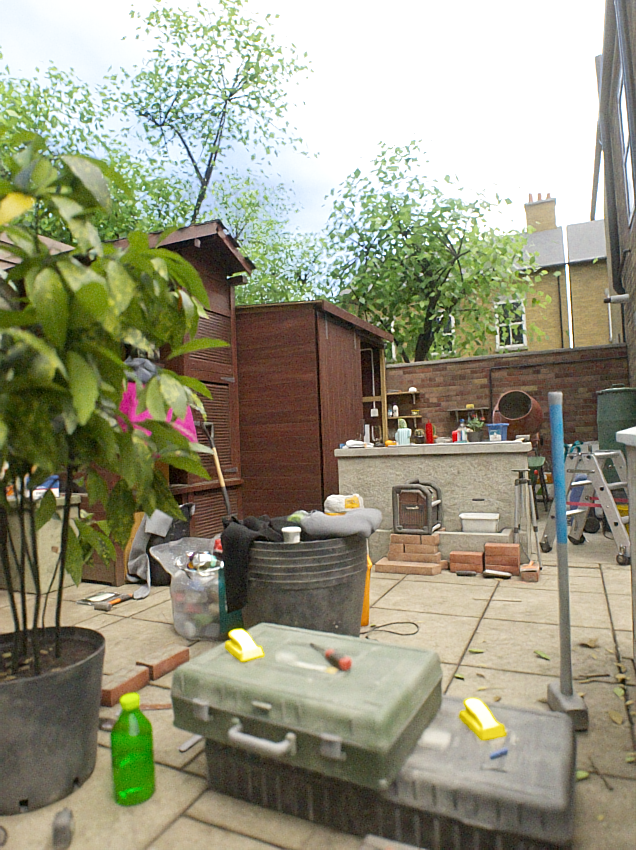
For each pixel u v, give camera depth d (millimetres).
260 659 1456
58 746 1384
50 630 1729
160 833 1280
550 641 2382
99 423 1395
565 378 7239
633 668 2059
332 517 2144
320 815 1284
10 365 1062
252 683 1308
